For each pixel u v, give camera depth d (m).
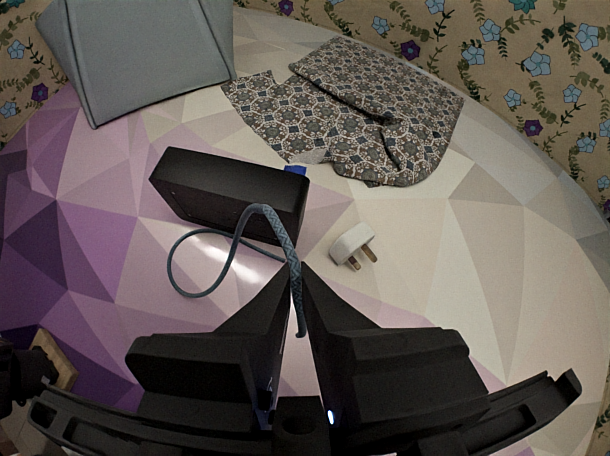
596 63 0.225
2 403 0.093
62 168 0.319
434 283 0.300
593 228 0.381
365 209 0.333
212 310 0.266
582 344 0.271
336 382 0.063
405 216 0.334
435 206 0.346
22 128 0.352
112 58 0.267
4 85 0.260
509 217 0.355
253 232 0.279
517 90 0.394
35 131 0.349
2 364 0.119
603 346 0.268
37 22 0.166
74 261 0.264
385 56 0.500
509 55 0.349
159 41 0.285
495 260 0.321
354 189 0.343
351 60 0.474
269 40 0.490
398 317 0.280
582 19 0.190
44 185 0.303
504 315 0.288
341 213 0.327
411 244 0.319
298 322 0.129
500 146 0.426
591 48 0.214
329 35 0.521
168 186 0.221
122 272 0.269
